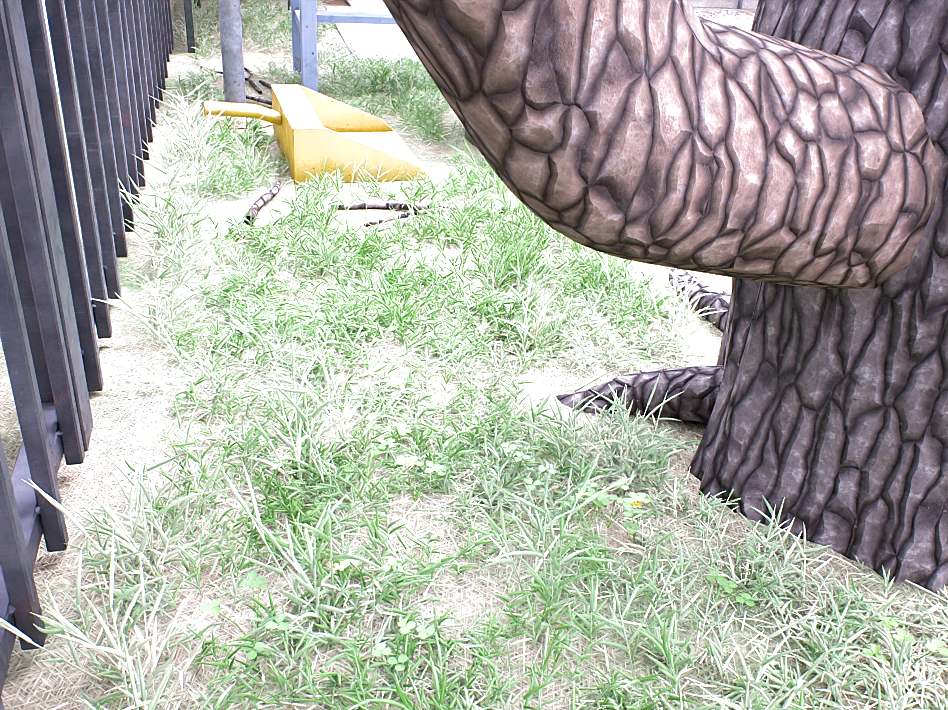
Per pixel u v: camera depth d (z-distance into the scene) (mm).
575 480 954
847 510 890
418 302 1340
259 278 1329
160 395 1076
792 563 860
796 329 850
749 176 614
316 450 938
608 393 1104
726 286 1467
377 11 3454
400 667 707
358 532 842
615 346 1213
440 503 936
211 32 2965
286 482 949
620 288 1352
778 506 929
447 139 2085
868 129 660
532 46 505
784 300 851
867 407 825
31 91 814
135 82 1680
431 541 842
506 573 853
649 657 728
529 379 1167
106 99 1238
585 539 863
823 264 710
